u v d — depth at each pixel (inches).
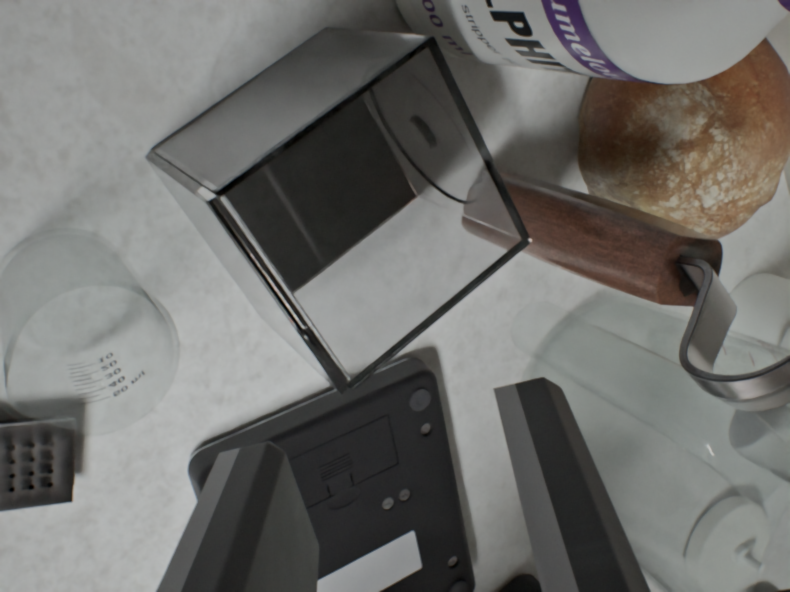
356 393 13.36
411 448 13.91
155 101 11.14
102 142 10.96
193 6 11.04
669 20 8.40
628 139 13.35
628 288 10.79
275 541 4.04
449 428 15.12
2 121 10.34
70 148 10.80
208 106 11.49
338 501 13.54
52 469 11.79
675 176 13.34
